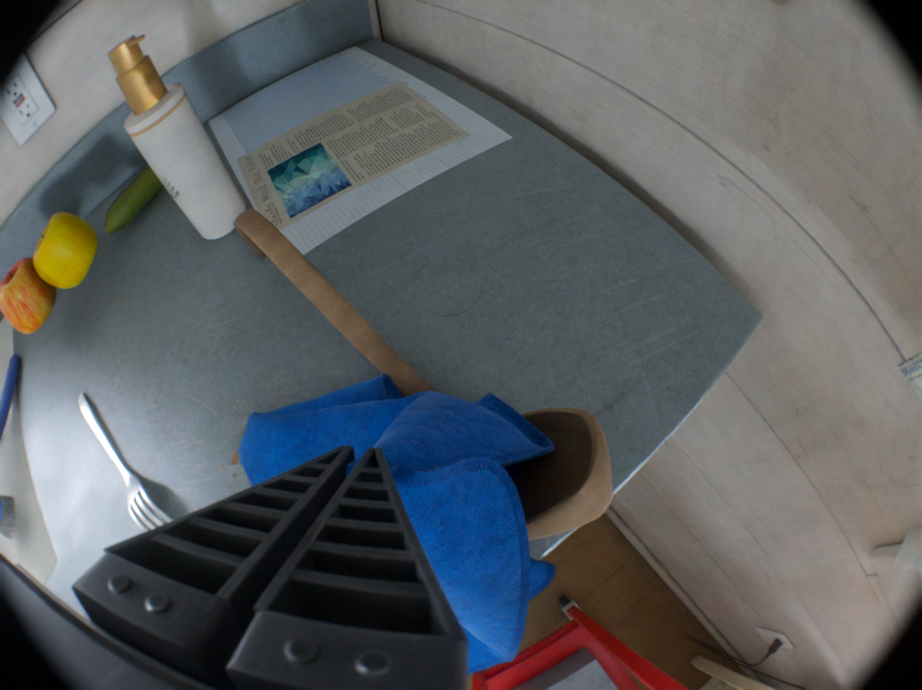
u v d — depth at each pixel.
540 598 0.952
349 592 0.054
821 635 0.364
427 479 0.128
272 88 0.438
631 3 0.209
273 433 0.222
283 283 0.297
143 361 0.273
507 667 0.713
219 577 0.055
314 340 0.276
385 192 0.332
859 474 0.246
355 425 0.227
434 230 0.312
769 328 0.296
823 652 0.365
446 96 0.396
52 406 0.255
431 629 0.055
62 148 0.284
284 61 0.429
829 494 0.295
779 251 0.247
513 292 0.287
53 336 0.290
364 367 0.266
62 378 0.268
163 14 0.267
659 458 0.615
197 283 0.303
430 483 0.129
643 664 0.412
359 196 0.332
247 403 0.257
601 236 0.307
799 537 0.366
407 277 0.295
